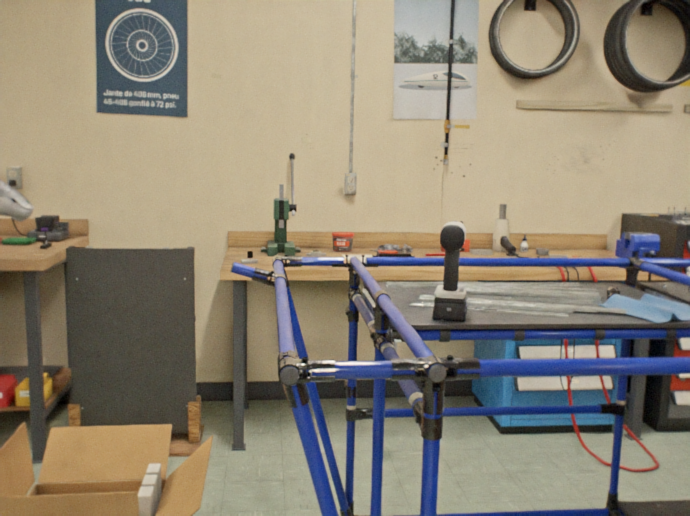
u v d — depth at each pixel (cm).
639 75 335.8
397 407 357.8
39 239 315.1
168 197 342.4
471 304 186.5
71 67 328.0
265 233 346.8
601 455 307.7
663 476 289.6
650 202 370.9
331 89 342.9
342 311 361.5
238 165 343.7
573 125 359.5
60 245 306.8
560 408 226.2
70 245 308.3
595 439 324.5
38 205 336.2
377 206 354.8
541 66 352.7
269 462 293.3
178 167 340.7
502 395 321.9
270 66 337.9
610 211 369.2
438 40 344.9
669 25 356.7
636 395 321.6
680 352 326.2
